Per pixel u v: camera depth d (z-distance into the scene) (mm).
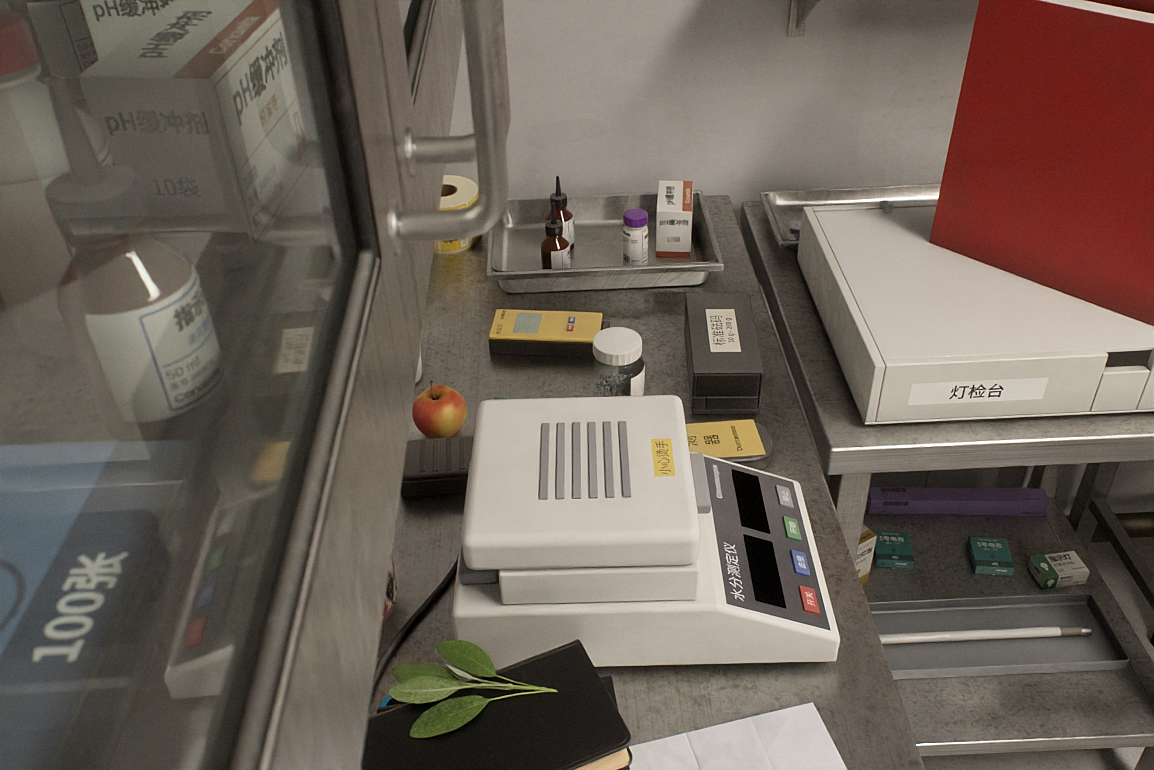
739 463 1126
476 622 886
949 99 1608
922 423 1199
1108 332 1179
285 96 464
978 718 1605
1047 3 1113
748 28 1526
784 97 1592
